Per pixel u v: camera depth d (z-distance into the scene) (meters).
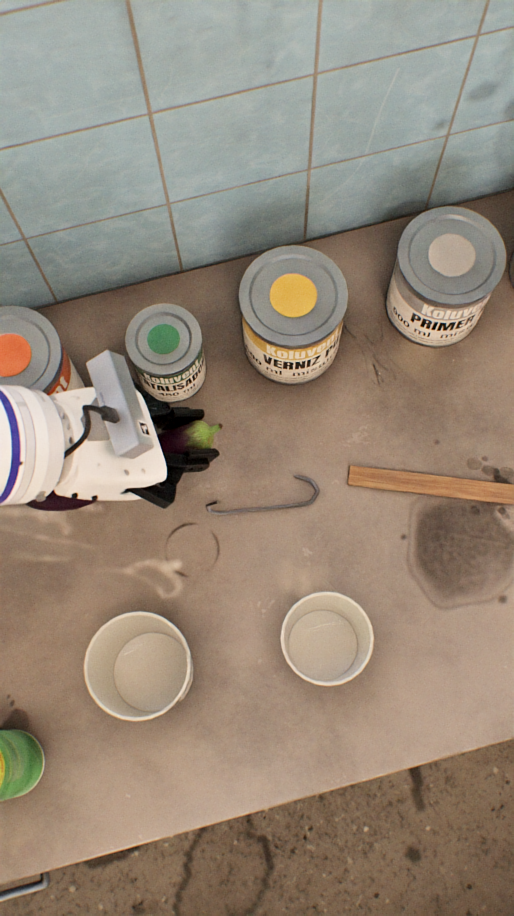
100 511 1.044
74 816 0.962
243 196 0.999
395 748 0.976
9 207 0.907
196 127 0.866
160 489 0.876
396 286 1.023
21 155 0.837
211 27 0.749
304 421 1.069
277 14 0.755
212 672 0.998
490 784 1.818
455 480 1.044
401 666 0.997
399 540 1.032
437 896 1.767
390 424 1.067
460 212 0.996
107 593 1.021
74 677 0.998
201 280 1.115
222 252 1.103
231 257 1.120
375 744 0.977
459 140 1.007
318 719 0.984
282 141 0.923
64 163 0.864
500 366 1.083
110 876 1.783
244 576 1.024
